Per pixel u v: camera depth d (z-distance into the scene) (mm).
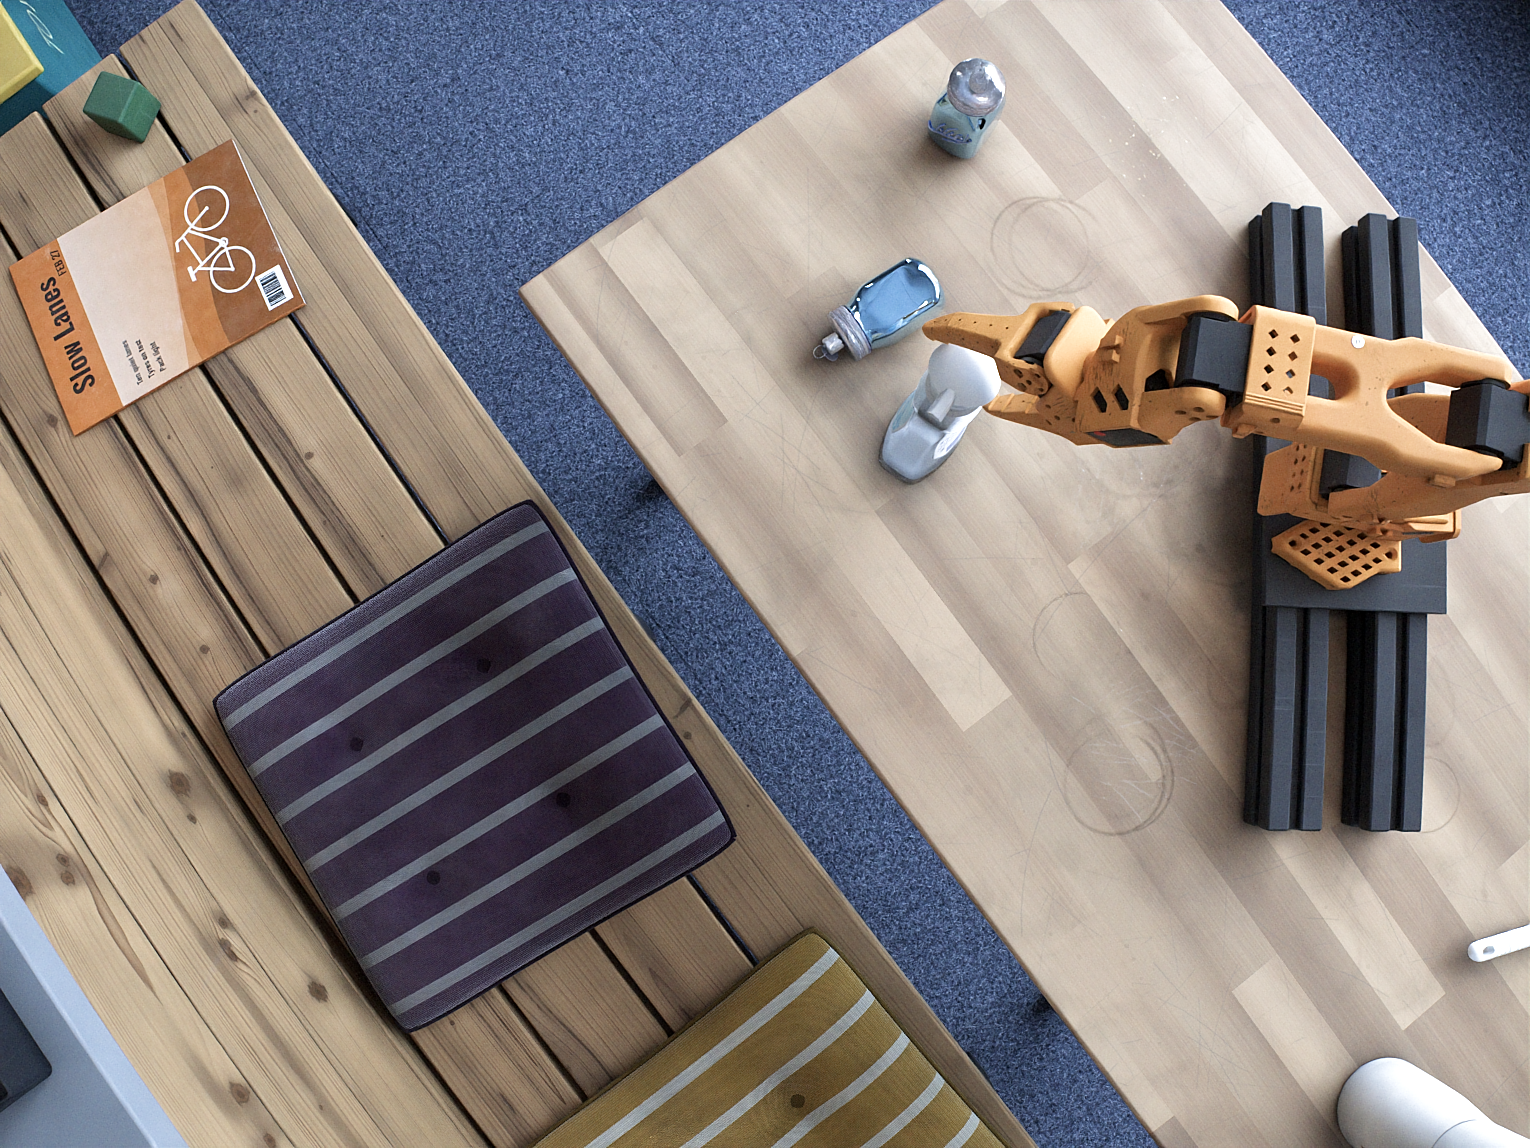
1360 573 680
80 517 1042
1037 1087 1423
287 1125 758
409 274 1525
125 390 1048
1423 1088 650
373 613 993
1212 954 720
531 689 976
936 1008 1434
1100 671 737
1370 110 1545
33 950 632
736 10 1559
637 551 1489
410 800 965
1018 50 777
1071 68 776
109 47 1561
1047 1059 1427
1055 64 776
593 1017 999
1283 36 1555
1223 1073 712
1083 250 763
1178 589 742
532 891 960
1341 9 1560
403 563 1037
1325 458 595
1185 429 752
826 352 742
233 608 1040
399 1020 972
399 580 1012
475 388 1510
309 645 995
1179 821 728
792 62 1551
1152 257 763
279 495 1044
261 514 1041
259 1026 812
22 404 1053
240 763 1020
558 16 1560
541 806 971
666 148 1540
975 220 765
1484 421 453
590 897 966
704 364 757
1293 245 729
